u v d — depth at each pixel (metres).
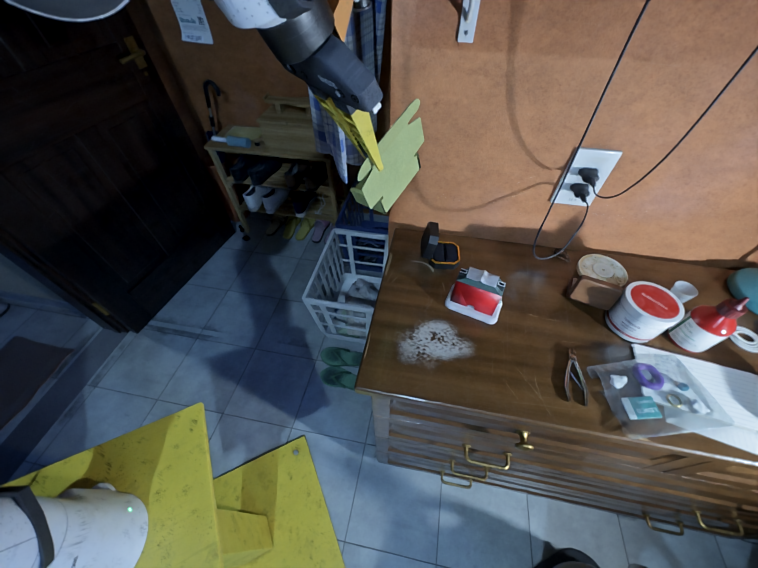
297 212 1.845
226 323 1.642
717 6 0.415
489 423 0.590
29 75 0.999
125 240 1.420
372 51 0.880
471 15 0.456
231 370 1.477
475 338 0.587
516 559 1.052
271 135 1.502
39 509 0.358
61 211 1.171
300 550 1.055
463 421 0.610
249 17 0.215
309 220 2.152
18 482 0.535
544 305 0.635
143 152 1.397
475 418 0.588
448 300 0.628
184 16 1.423
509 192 0.680
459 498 1.160
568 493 0.937
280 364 1.497
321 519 1.108
